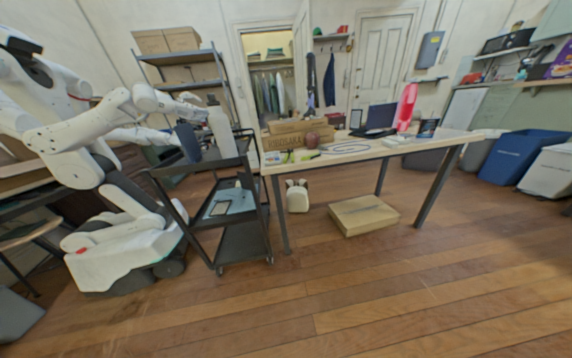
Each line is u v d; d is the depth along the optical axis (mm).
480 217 1185
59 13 1691
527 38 2391
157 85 2085
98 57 2029
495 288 777
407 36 2563
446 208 1312
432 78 2970
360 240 1125
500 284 789
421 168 1928
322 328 717
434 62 2744
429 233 1110
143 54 1951
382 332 682
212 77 2457
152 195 2005
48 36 1568
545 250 913
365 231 1174
